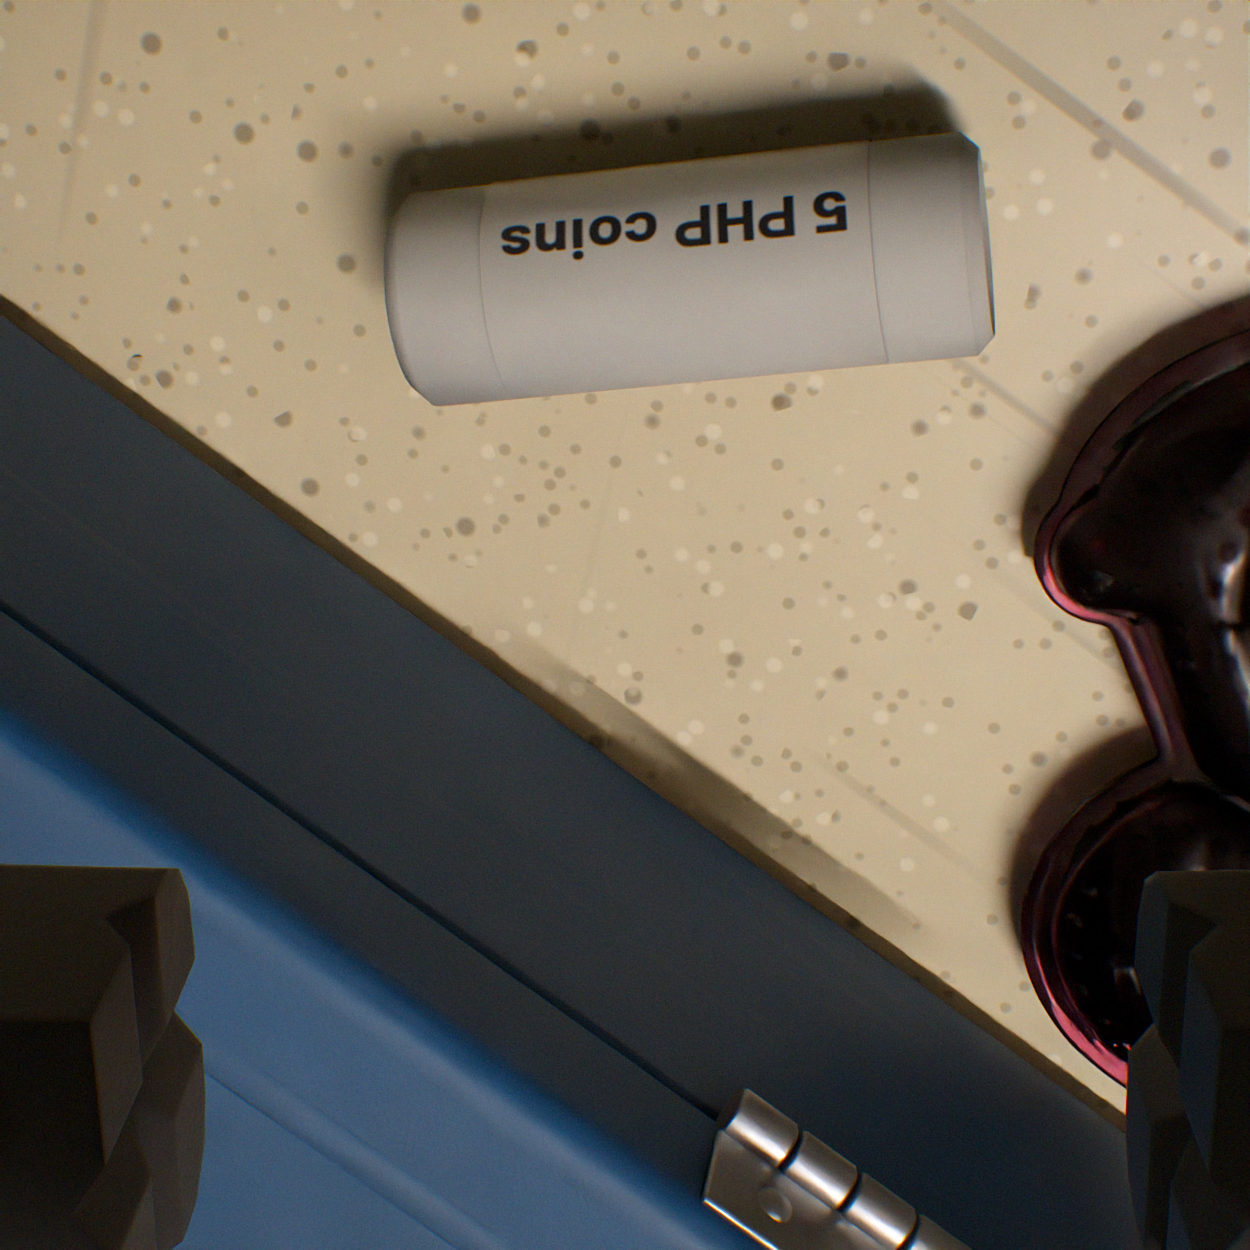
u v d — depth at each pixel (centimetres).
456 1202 24.4
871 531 29.7
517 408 29.9
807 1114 26.9
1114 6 27.1
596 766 30.4
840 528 29.8
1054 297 28.3
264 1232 24.9
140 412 30.7
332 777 26.3
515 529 30.4
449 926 25.5
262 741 26.0
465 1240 24.5
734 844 31.5
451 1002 24.3
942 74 27.6
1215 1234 9.5
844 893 31.5
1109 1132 31.3
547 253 26.6
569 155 28.6
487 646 31.1
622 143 28.5
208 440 30.7
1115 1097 32.0
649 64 28.1
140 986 10.3
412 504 30.5
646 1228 24.2
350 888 24.8
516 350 27.0
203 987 24.0
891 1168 27.2
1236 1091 9.1
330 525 30.8
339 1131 24.3
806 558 30.0
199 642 26.8
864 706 30.5
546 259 26.6
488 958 25.5
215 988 24.0
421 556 30.8
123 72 29.1
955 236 25.7
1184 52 27.1
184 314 30.1
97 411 29.6
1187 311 28.1
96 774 23.7
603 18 28.0
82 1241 9.5
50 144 29.6
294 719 26.7
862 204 26.0
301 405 30.3
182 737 25.2
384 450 30.3
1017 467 29.1
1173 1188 10.0
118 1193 9.9
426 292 26.9
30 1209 9.5
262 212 29.5
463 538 30.6
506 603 30.8
